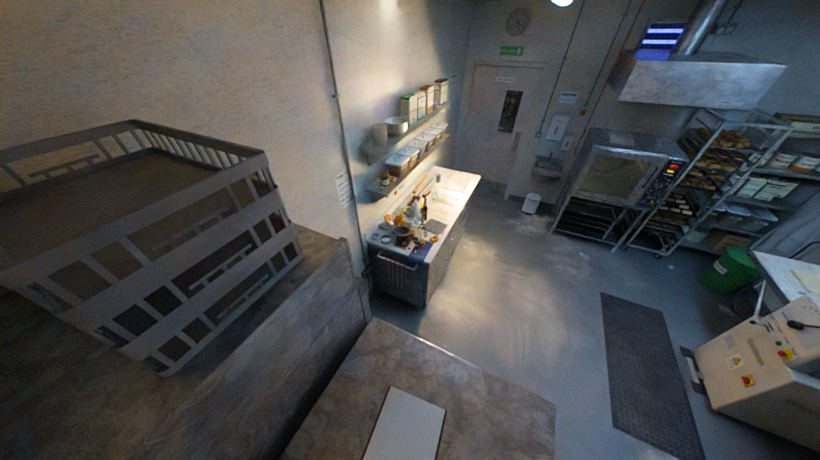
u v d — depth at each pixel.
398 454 0.792
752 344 1.915
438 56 2.737
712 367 2.159
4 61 0.599
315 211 1.720
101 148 0.719
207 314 0.607
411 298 2.725
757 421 1.919
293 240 0.695
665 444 1.935
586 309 2.843
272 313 0.625
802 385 1.609
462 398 0.908
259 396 0.669
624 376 2.302
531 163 4.007
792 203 2.782
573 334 2.623
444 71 3.009
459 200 2.962
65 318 0.355
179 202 0.429
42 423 0.458
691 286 3.055
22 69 0.623
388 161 2.283
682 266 3.297
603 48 2.903
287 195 1.467
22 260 0.306
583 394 2.208
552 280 3.161
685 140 2.914
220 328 0.572
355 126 1.833
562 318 2.764
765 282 2.092
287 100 1.289
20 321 0.618
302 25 1.241
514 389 0.927
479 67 3.569
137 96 0.812
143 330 0.442
